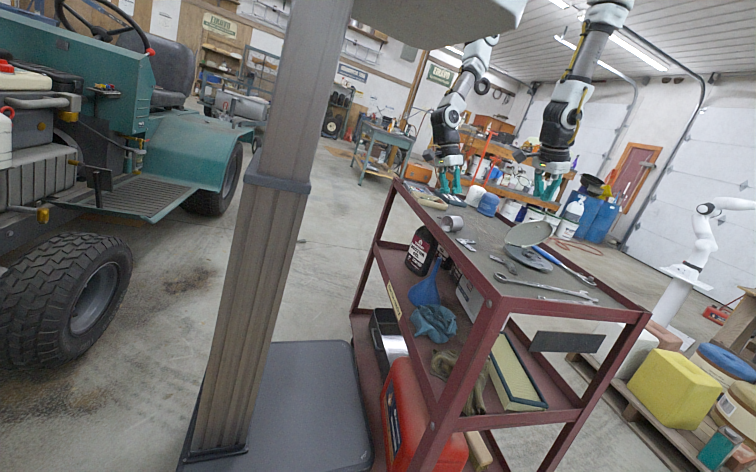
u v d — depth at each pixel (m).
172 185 1.522
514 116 9.860
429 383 0.618
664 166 5.364
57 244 0.834
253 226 0.487
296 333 1.301
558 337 0.554
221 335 0.537
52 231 1.409
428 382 0.622
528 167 8.632
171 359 1.019
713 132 4.866
